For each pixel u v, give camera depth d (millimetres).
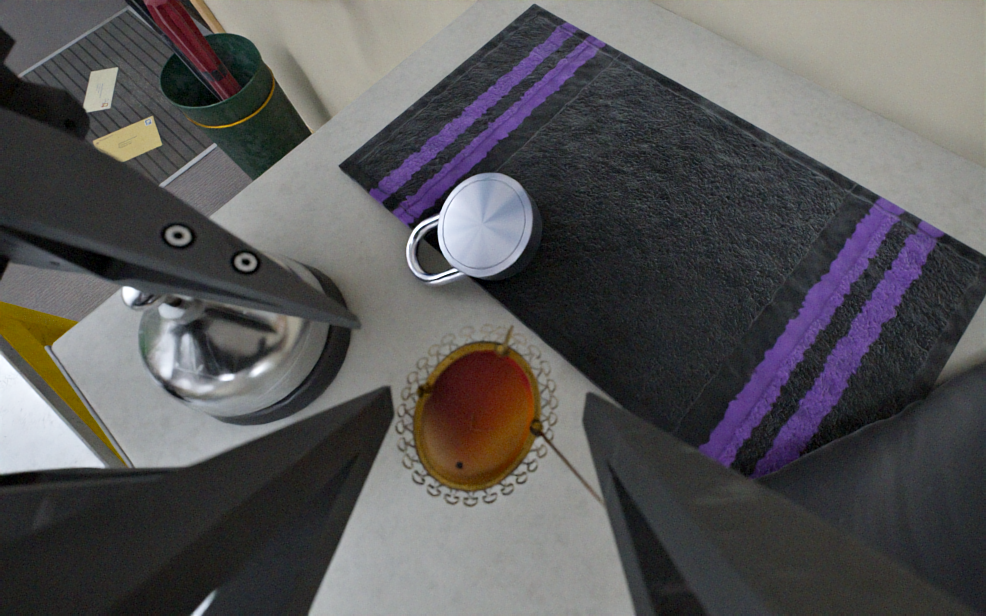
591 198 204
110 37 1574
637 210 201
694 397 169
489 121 224
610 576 153
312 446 65
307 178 222
